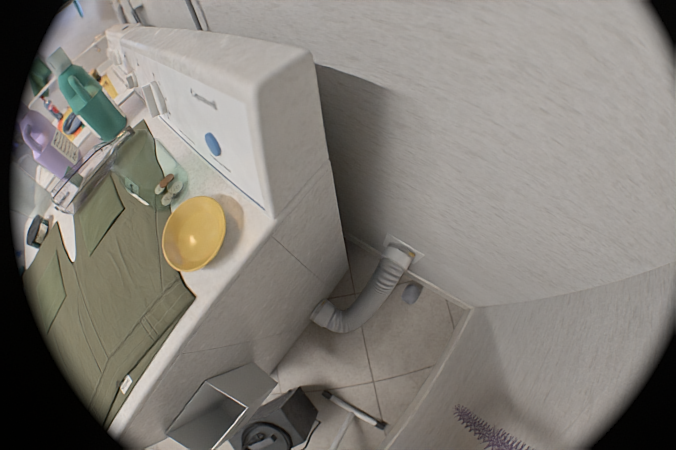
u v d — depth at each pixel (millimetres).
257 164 221
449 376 713
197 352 242
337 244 649
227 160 264
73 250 239
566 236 322
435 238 645
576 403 201
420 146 408
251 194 277
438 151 390
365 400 800
